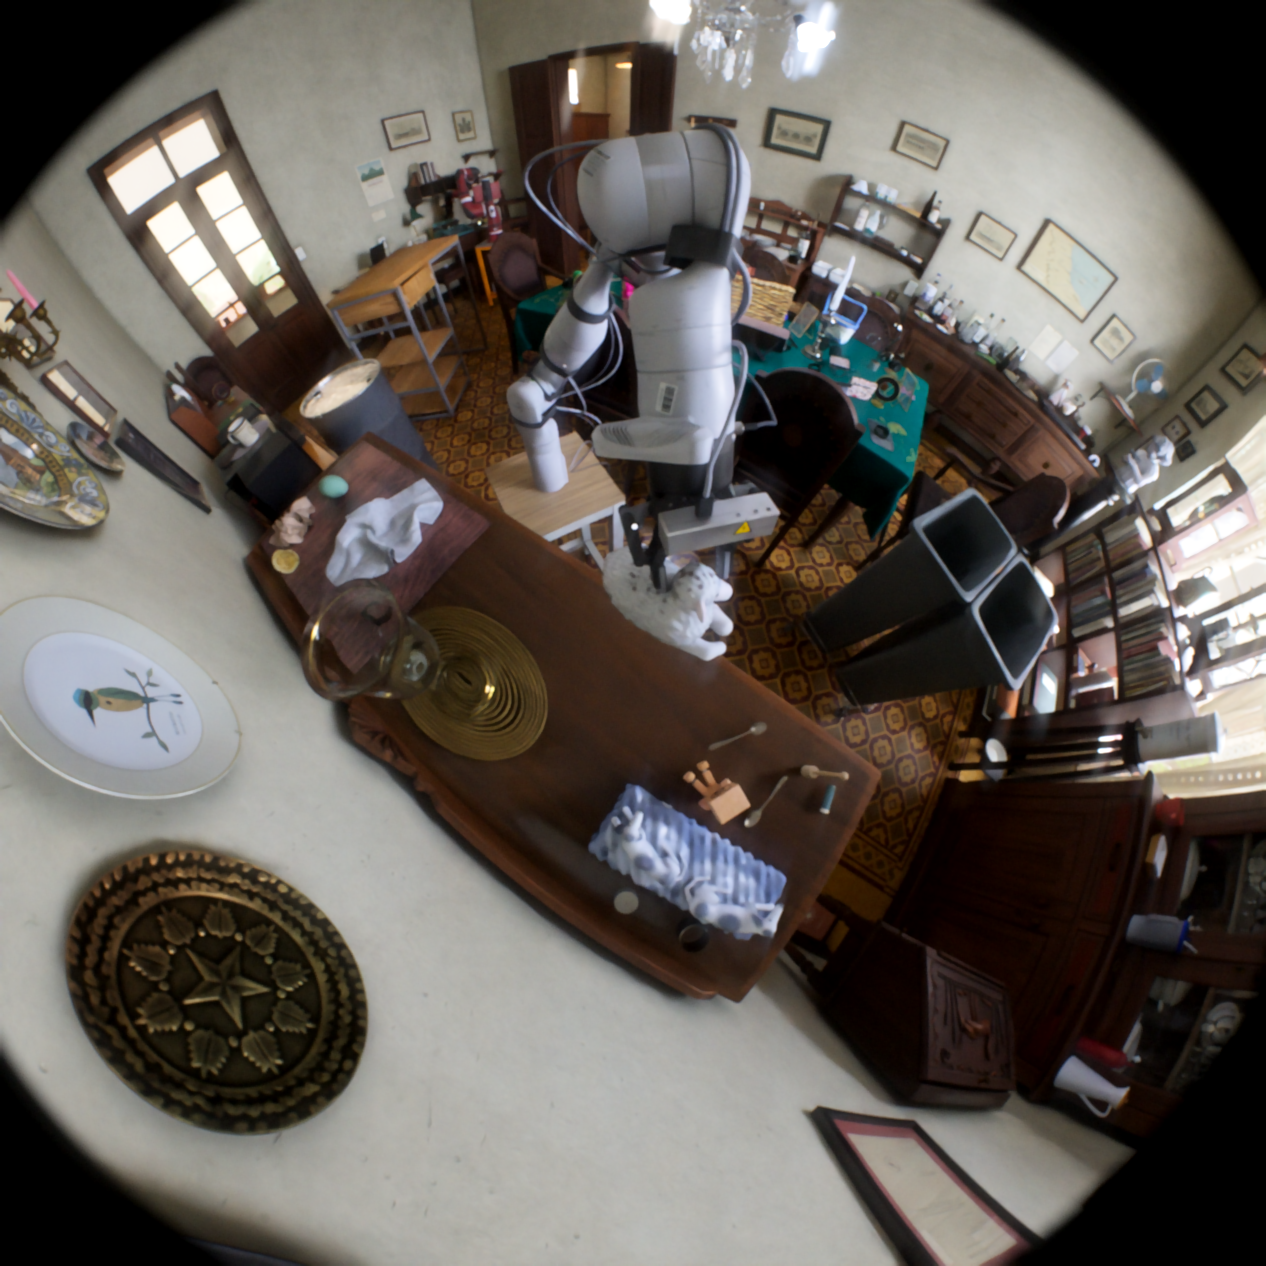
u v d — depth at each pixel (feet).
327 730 1.426
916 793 4.222
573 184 6.563
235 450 2.242
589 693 1.825
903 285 4.672
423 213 6.124
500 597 2.002
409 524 2.082
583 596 2.002
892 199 2.991
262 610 1.780
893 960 1.466
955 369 4.655
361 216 4.926
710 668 1.866
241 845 0.573
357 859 0.901
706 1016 1.169
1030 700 3.414
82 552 0.495
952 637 2.422
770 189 4.406
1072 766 2.916
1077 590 3.116
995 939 1.937
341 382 3.945
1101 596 2.590
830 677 4.844
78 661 0.345
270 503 2.358
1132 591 2.007
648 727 1.768
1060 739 2.933
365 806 1.188
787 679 4.844
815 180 3.673
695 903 1.278
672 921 1.449
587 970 1.139
